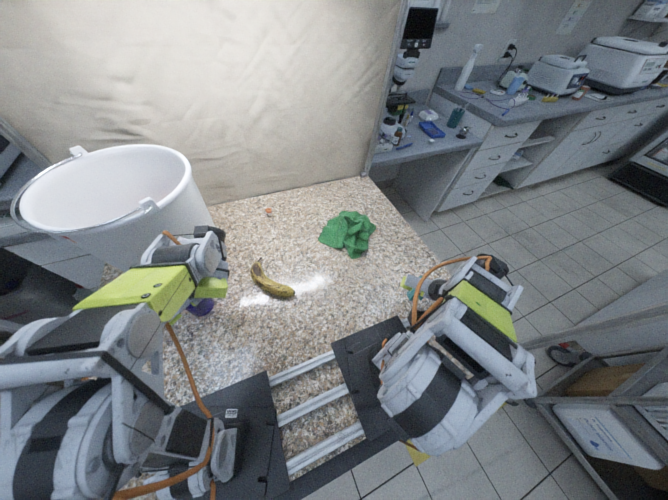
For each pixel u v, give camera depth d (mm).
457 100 1446
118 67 474
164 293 217
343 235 727
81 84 472
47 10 388
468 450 1034
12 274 1236
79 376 138
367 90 713
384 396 195
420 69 1441
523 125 1401
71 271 943
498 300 292
